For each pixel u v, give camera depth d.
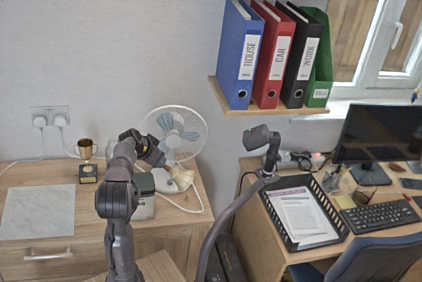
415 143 1.732
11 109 1.379
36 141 1.490
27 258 1.237
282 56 1.238
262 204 1.579
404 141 1.709
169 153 1.381
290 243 1.366
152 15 1.309
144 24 1.321
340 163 1.697
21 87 1.339
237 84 1.262
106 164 1.560
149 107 1.532
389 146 1.705
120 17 1.284
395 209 1.629
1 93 1.331
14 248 1.252
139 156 1.069
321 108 1.414
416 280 1.869
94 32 1.292
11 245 1.241
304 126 1.802
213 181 1.870
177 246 1.467
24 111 1.399
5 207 1.302
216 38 1.423
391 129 1.650
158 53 1.402
